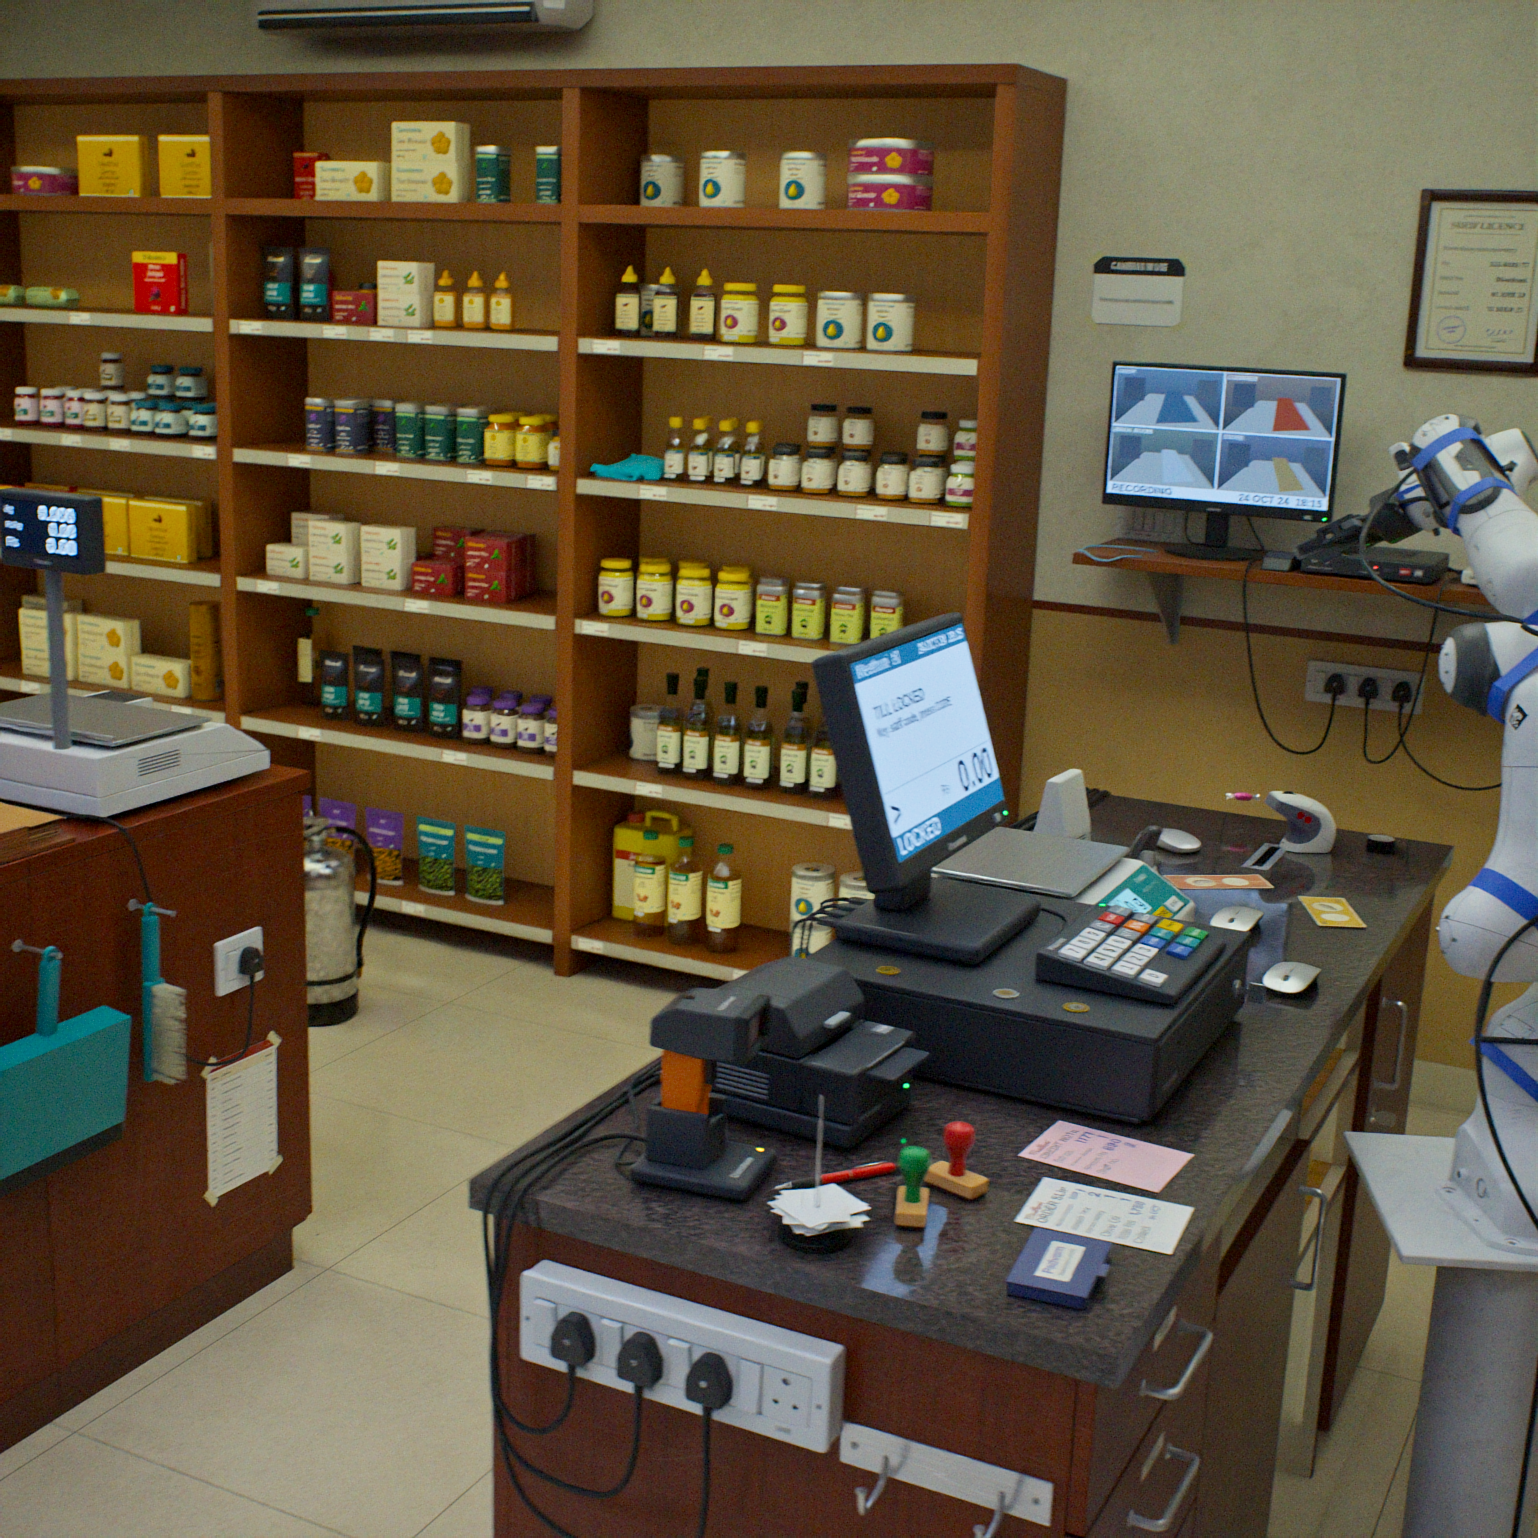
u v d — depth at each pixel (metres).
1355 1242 2.994
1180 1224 1.886
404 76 4.770
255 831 3.316
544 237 5.055
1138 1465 1.866
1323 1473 3.067
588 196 4.670
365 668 5.313
